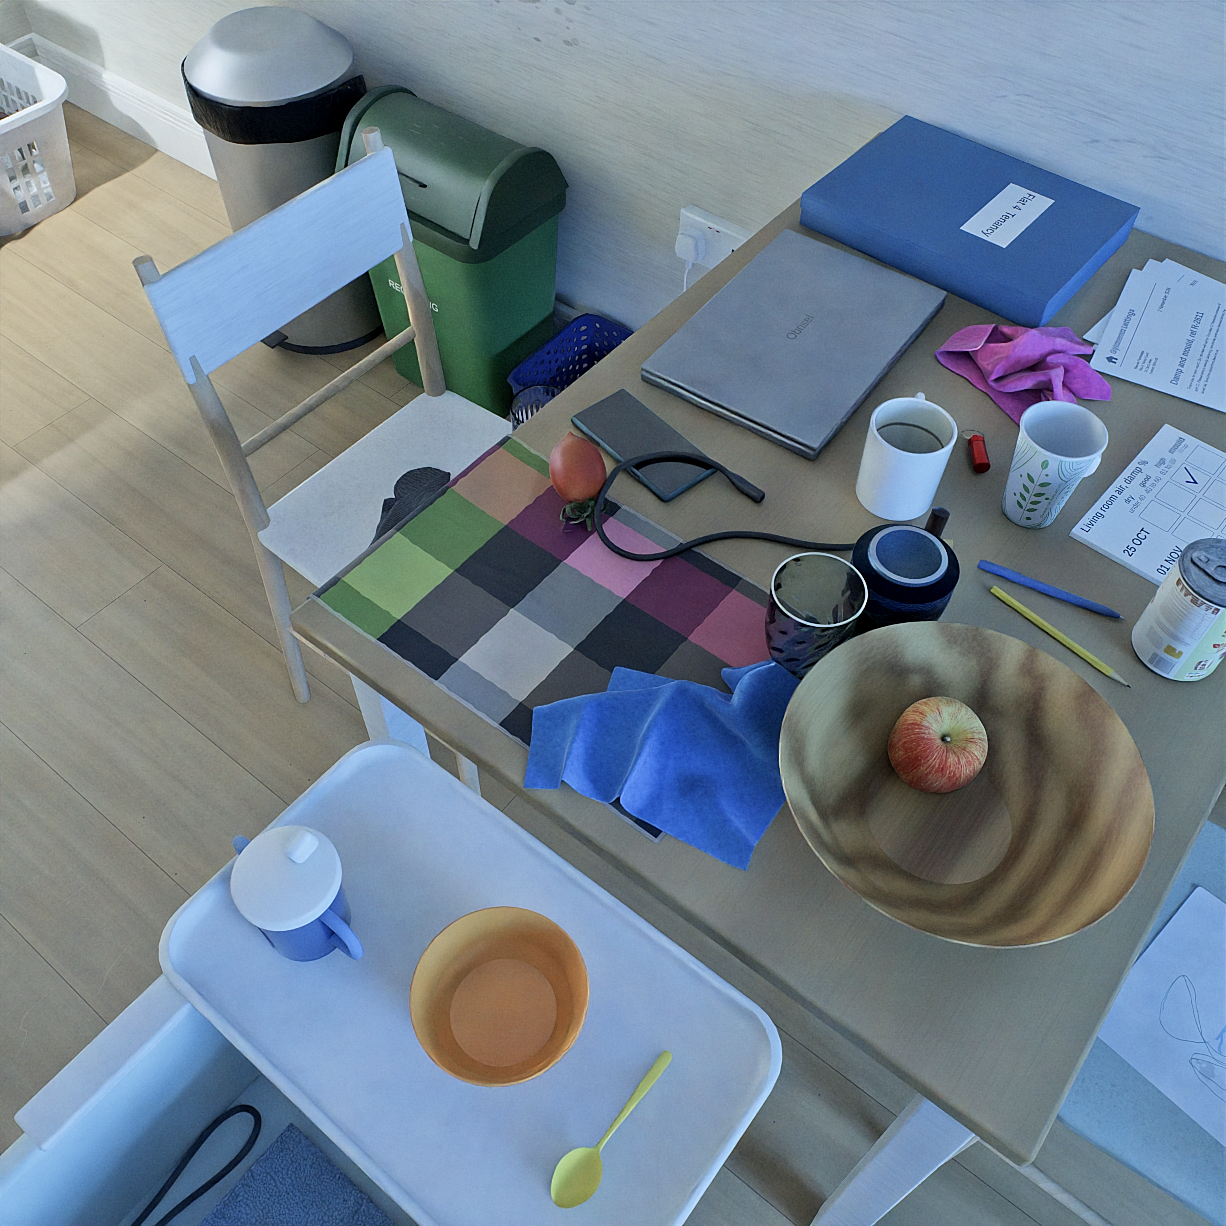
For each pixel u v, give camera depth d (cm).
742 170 177.6
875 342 124.8
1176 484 114.1
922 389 123.6
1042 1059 79.9
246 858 77.9
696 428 119.4
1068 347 124.6
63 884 165.3
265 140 199.9
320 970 82.2
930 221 135.4
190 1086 87.7
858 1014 81.7
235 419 226.6
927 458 104.1
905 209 136.9
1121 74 133.6
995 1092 78.5
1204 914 116.8
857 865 85.5
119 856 168.1
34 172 258.7
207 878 166.1
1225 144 131.2
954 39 143.5
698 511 112.1
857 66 154.2
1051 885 84.4
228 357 132.2
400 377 234.9
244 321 131.8
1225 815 174.1
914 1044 80.4
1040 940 76.6
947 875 87.8
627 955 83.1
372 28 211.0
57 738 180.5
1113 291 134.7
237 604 197.6
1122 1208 140.4
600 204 202.3
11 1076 148.7
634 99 182.3
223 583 200.5
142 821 171.7
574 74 187.0
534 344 220.8
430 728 97.9
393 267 208.4
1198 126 131.8
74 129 293.4
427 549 108.6
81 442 222.1
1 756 178.4
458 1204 72.8
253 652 191.3
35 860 167.6
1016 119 144.9
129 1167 86.4
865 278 132.0
